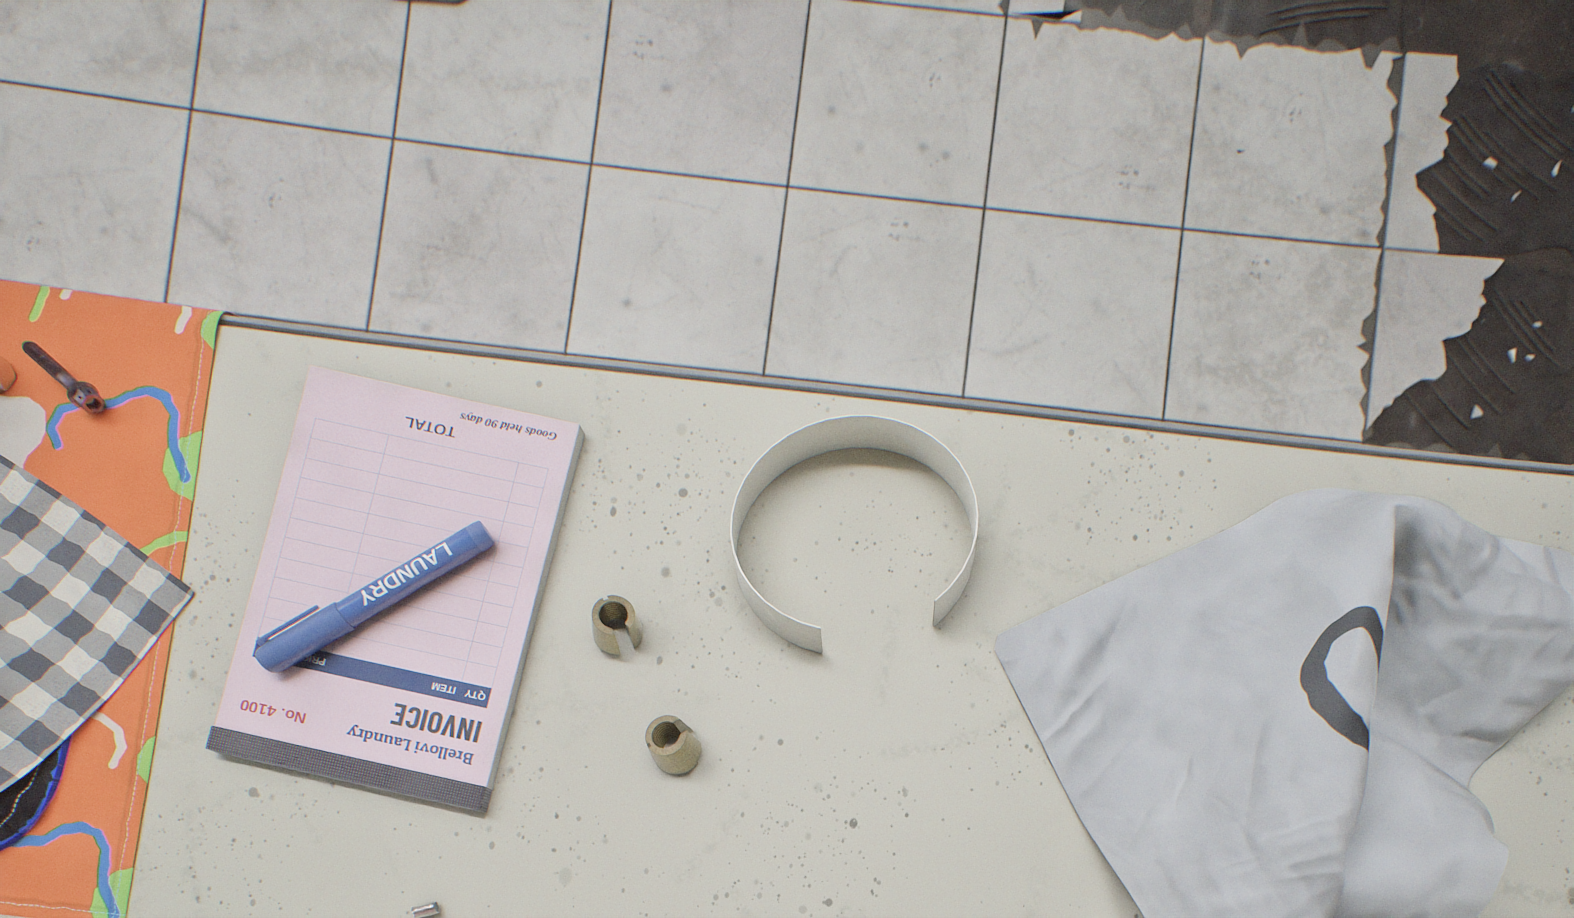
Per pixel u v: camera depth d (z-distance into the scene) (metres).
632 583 0.463
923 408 0.468
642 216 1.425
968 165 1.426
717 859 0.454
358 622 0.447
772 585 0.463
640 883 0.454
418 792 0.448
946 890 0.452
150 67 1.445
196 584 0.465
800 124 1.432
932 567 0.462
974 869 0.453
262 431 0.470
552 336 1.414
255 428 0.470
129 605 0.463
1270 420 1.396
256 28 1.448
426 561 0.442
